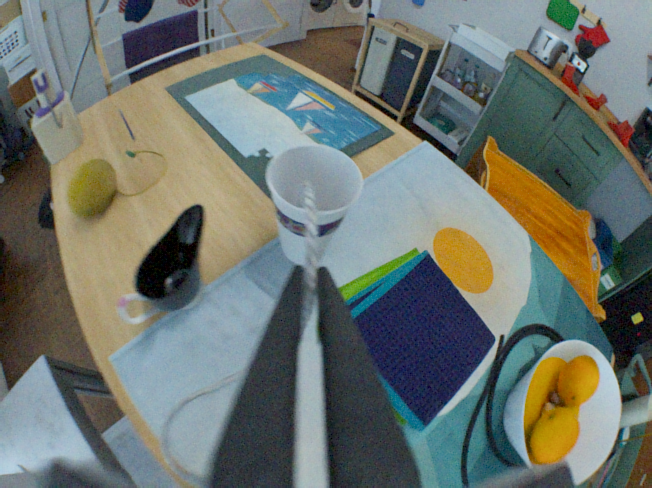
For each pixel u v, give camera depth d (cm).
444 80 137.4
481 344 27.6
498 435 22.8
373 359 25.8
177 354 24.5
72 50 104.6
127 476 20.8
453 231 37.8
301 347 27.1
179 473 17.3
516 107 102.5
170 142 39.9
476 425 23.7
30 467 11.1
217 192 35.8
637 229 91.5
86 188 26.4
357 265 32.9
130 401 20.6
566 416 15.4
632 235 95.7
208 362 24.7
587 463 12.2
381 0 154.3
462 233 37.9
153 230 31.5
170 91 47.4
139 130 40.9
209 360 24.9
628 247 95.9
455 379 25.0
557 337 30.4
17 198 104.3
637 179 82.8
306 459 20.9
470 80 139.6
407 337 27.4
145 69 95.2
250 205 35.4
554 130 91.6
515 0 89.1
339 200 28.4
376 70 163.2
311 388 25.0
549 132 94.4
